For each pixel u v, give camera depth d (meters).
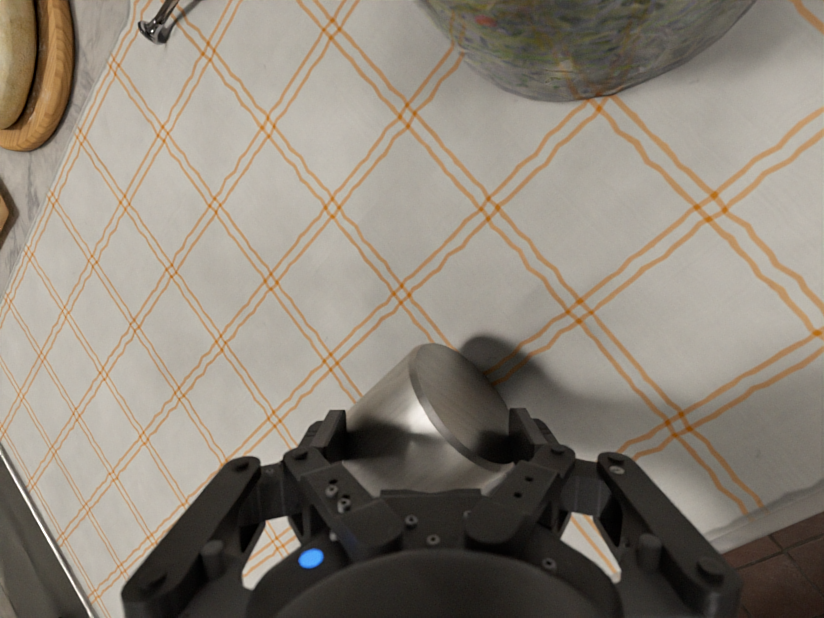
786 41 0.158
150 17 0.286
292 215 0.262
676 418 0.191
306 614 0.060
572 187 0.195
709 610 0.089
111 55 0.308
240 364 0.298
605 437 0.205
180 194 0.299
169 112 0.293
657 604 0.093
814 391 0.169
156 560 0.097
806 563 0.934
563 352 0.207
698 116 0.172
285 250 0.268
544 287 0.206
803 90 0.158
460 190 0.217
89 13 0.313
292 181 0.258
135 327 0.341
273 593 0.089
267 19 0.250
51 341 0.394
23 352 0.418
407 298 0.238
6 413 0.450
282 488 0.138
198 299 0.307
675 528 0.107
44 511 0.446
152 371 0.340
